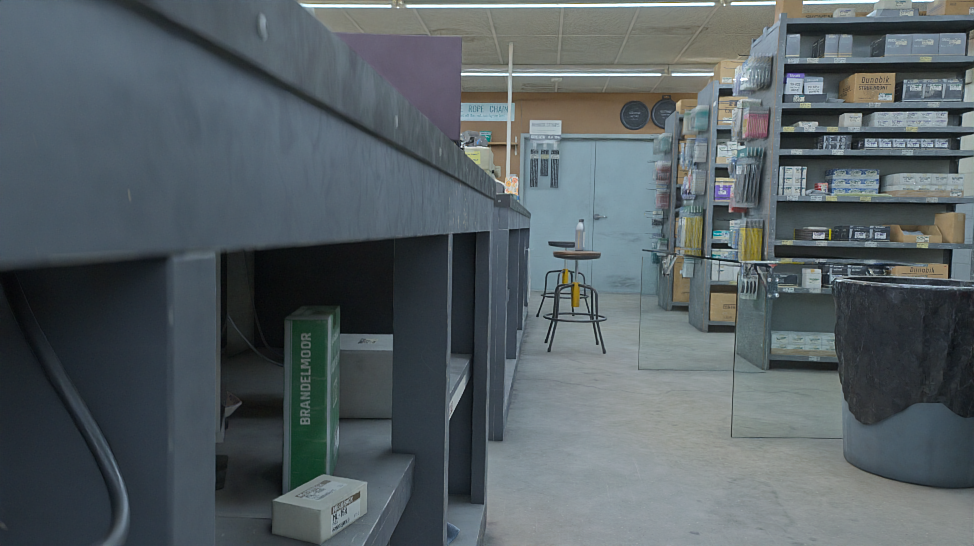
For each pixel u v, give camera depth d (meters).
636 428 3.113
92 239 0.236
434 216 0.951
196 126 0.303
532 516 2.148
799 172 4.477
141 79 0.262
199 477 0.317
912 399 2.489
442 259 1.116
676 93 9.191
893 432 2.539
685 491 2.384
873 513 2.252
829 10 5.748
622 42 6.789
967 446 2.478
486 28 6.397
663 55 7.254
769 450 2.855
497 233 2.830
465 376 1.870
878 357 2.539
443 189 1.027
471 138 4.025
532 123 9.287
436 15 6.037
